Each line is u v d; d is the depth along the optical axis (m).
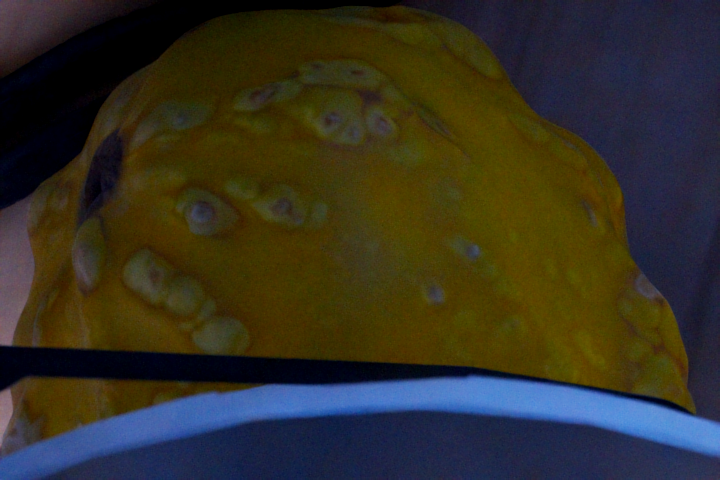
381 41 0.182
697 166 0.233
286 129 0.171
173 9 0.248
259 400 0.084
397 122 0.173
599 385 0.181
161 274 0.171
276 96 0.173
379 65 0.179
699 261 0.231
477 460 0.077
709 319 0.229
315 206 0.169
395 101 0.174
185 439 0.081
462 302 0.172
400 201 0.172
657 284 0.232
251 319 0.169
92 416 0.177
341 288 0.168
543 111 0.240
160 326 0.171
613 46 0.239
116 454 0.081
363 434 0.079
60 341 0.182
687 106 0.234
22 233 0.260
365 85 0.174
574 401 0.085
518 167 0.182
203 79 0.179
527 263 0.178
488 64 0.192
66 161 0.255
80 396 0.179
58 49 0.251
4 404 0.257
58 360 0.099
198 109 0.176
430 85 0.180
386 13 0.189
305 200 0.169
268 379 0.103
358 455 0.077
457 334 0.173
